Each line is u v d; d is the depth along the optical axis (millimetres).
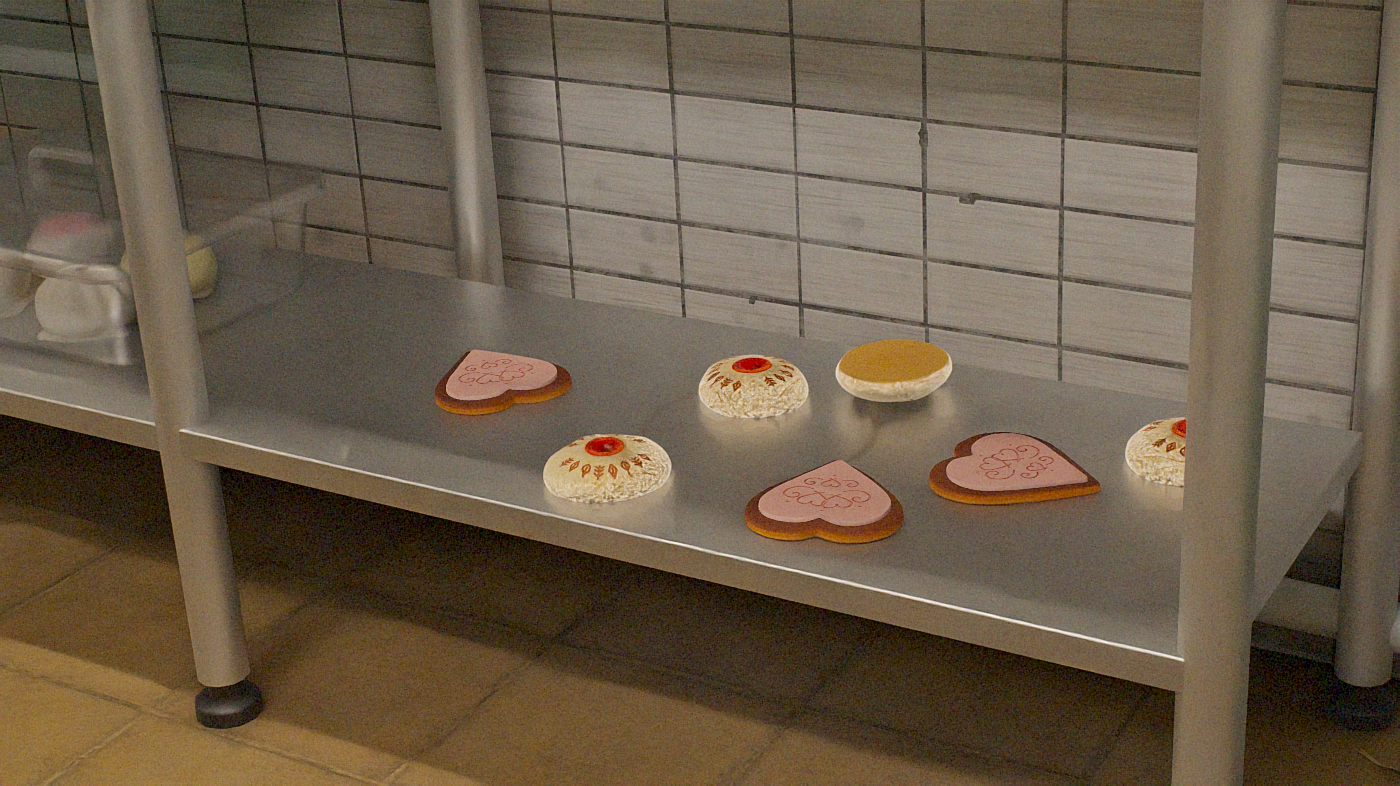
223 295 1599
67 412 1429
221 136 1811
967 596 1130
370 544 1700
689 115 1565
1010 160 1447
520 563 1659
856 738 1412
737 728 1430
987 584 1141
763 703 1457
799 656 1511
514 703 1473
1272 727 1399
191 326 1364
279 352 1490
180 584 1655
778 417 1349
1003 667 1484
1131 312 1443
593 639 1547
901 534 1198
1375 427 1313
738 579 1188
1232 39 931
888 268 1527
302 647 1557
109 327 1518
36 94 1907
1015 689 1457
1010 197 1458
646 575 1631
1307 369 1395
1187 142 1379
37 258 1622
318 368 1460
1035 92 1420
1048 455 1260
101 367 1482
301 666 1533
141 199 1318
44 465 1868
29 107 1918
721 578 1194
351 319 1541
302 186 1785
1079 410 1336
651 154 1595
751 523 1209
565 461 1267
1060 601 1121
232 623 1443
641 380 1414
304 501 1777
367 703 1483
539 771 1396
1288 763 1361
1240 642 1050
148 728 1467
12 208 1816
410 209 1735
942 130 1465
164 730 1464
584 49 1590
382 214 1752
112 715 1485
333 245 1792
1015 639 1109
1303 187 1351
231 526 1742
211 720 1461
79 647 1574
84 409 1419
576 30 1588
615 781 1381
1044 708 1434
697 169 1579
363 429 1365
